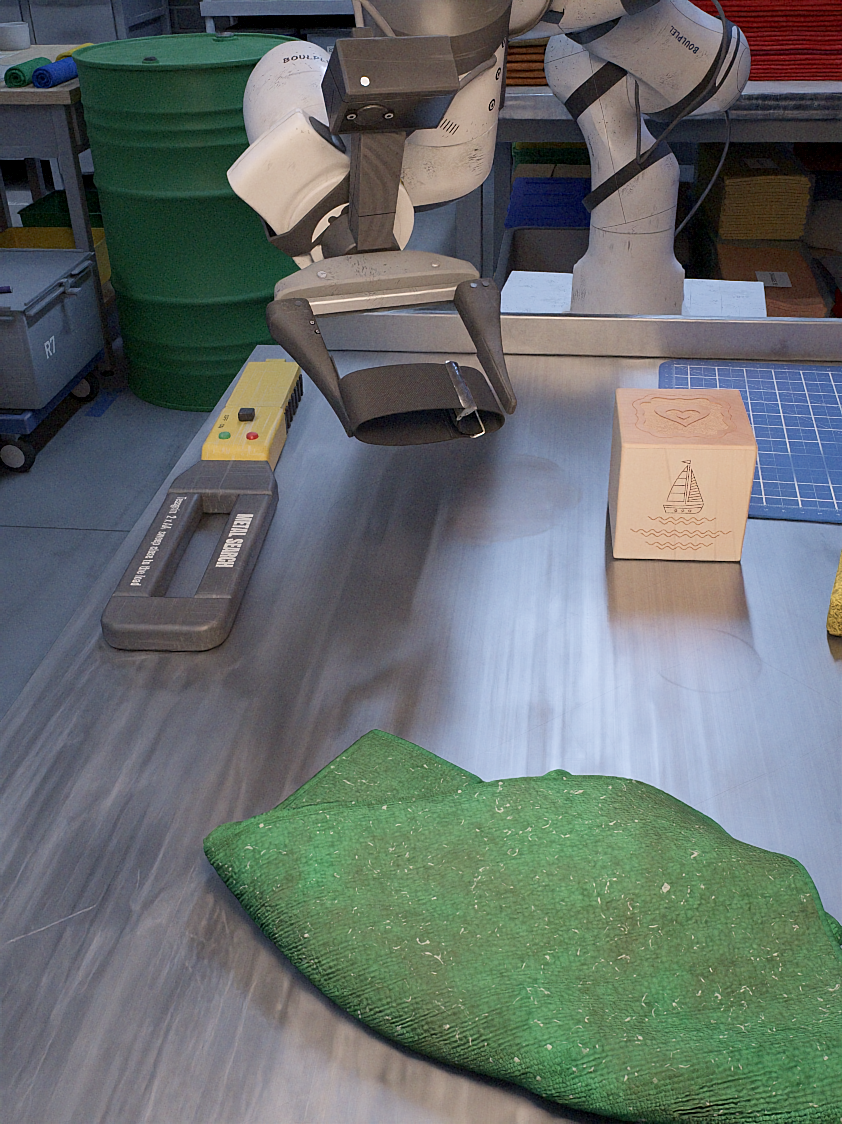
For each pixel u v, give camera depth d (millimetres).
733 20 2106
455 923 465
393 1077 446
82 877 539
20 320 2623
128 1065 454
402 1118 432
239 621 721
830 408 972
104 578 769
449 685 659
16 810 579
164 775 599
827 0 2066
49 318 2755
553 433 949
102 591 755
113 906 524
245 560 749
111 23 4885
